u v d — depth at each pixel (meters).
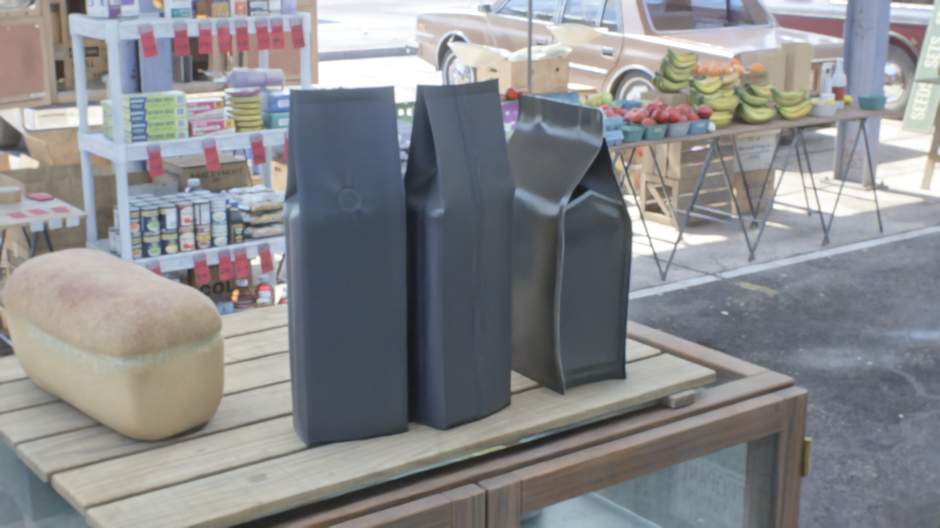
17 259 5.379
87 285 1.100
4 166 6.482
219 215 5.150
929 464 4.489
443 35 12.773
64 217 4.797
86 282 1.106
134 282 1.103
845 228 7.922
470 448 1.085
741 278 6.806
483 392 1.128
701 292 6.547
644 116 6.536
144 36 4.797
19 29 9.194
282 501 0.981
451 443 1.082
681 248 7.423
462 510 1.053
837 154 9.239
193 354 1.081
